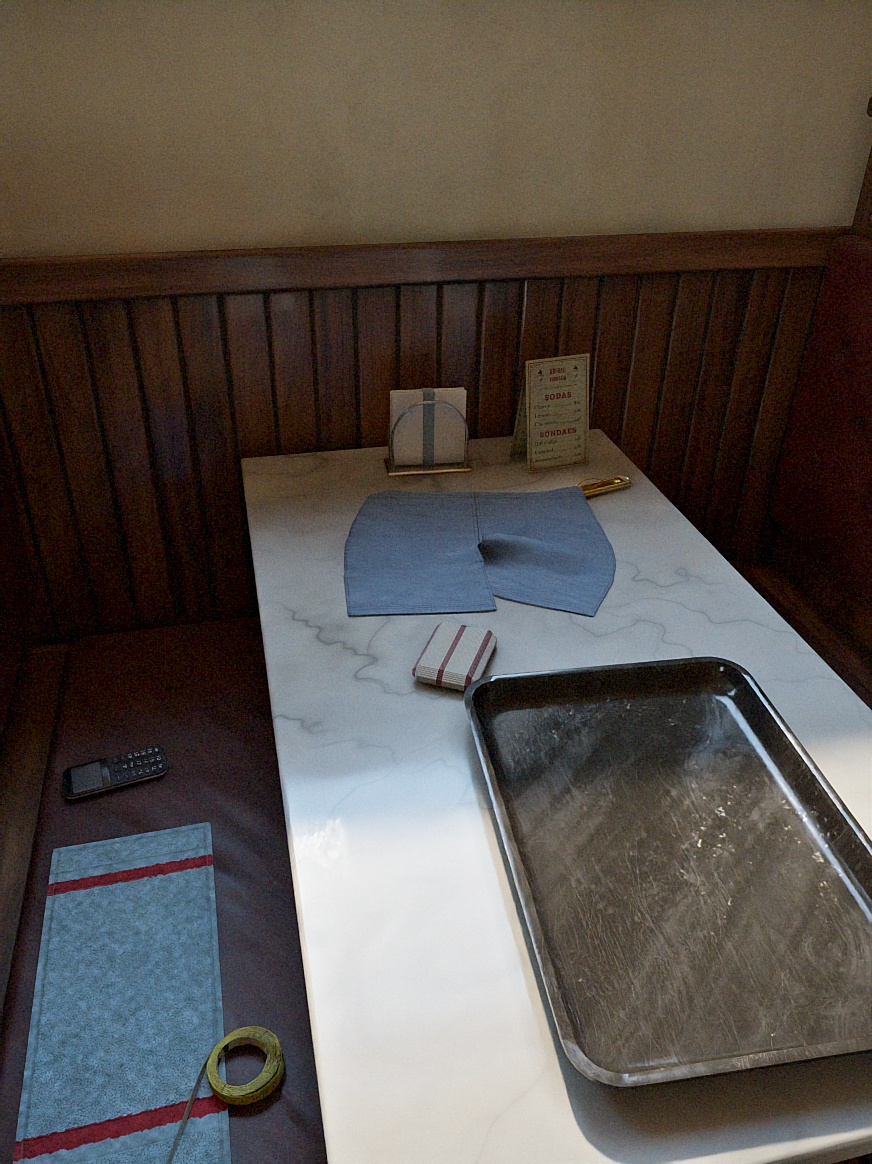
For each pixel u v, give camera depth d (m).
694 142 1.354
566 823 0.795
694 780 0.842
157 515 1.466
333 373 1.409
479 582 1.116
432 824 0.796
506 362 1.465
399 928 0.707
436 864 0.760
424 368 1.439
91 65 1.136
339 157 1.255
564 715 0.916
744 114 1.349
